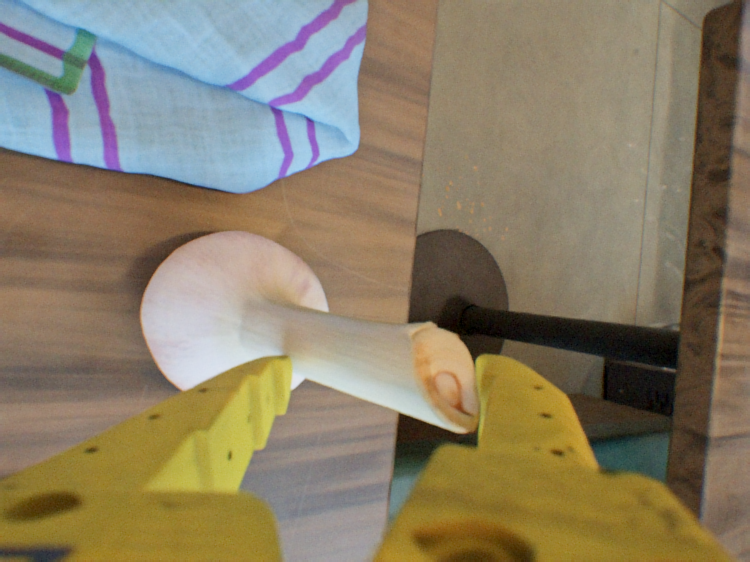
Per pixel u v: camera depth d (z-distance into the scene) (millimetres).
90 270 152
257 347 119
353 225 199
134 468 54
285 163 171
